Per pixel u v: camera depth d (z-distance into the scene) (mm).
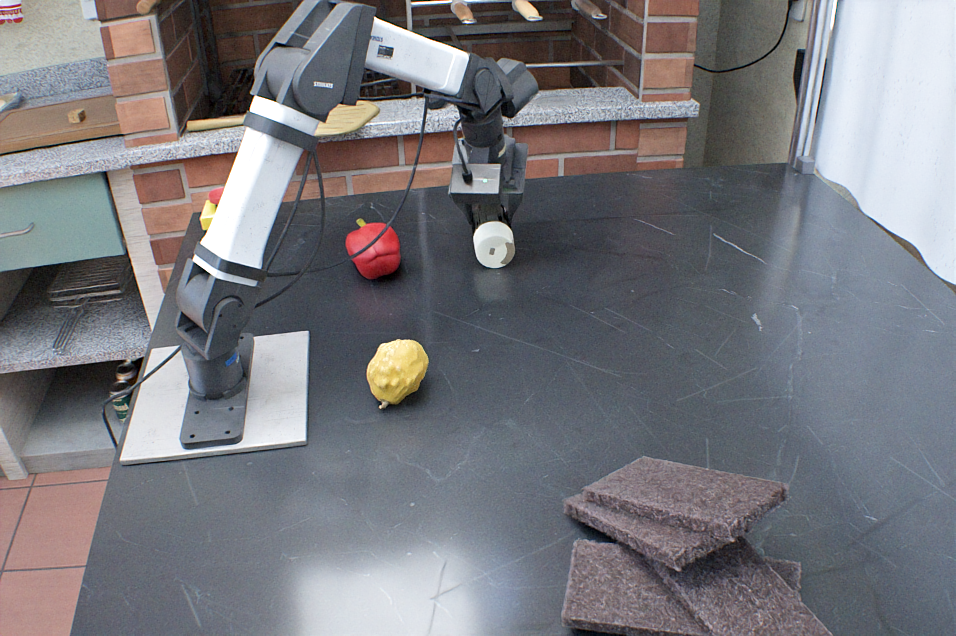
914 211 1158
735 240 1182
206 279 802
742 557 626
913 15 1052
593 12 1328
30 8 1738
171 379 893
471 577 670
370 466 786
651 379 898
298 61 745
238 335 816
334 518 728
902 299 1039
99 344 1778
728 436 815
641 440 813
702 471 682
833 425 824
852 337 963
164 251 1532
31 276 2068
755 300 1038
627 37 1548
